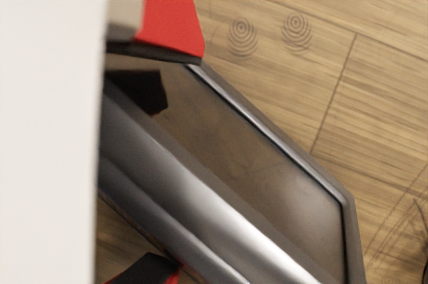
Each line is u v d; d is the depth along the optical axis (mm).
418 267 111
